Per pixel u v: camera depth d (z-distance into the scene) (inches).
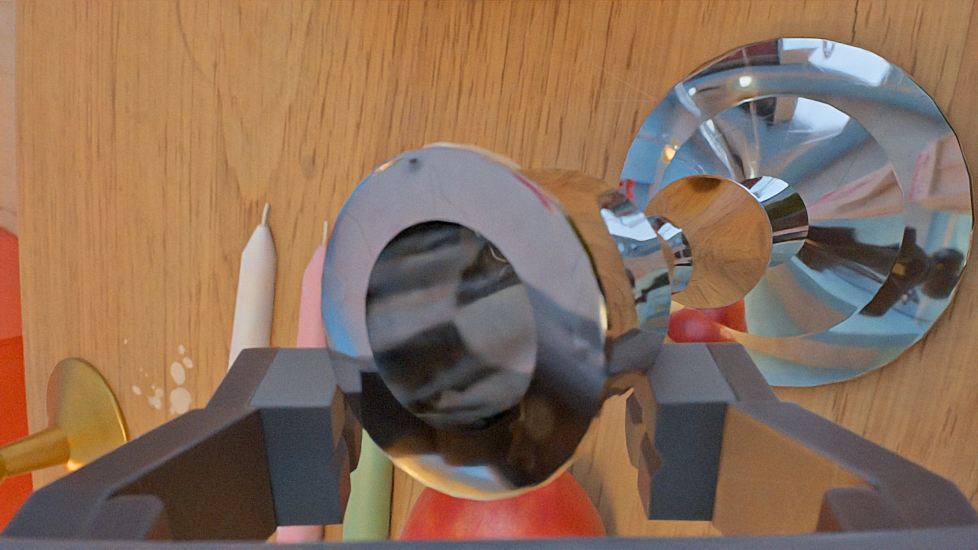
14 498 66.26
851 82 6.83
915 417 7.19
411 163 3.04
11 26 77.00
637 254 3.27
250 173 12.01
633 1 8.08
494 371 3.82
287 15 10.99
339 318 3.42
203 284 13.17
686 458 3.58
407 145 10.13
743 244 5.28
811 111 6.93
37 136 15.68
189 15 12.24
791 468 3.18
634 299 3.17
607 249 3.07
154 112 13.17
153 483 2.96
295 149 11.35
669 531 8.85
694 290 5.40
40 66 15.21
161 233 13.62
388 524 11.31
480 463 3.09
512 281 3.90
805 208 6.78
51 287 16.30
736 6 7.51
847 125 6.79
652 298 3.32
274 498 3.63
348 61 10.48
